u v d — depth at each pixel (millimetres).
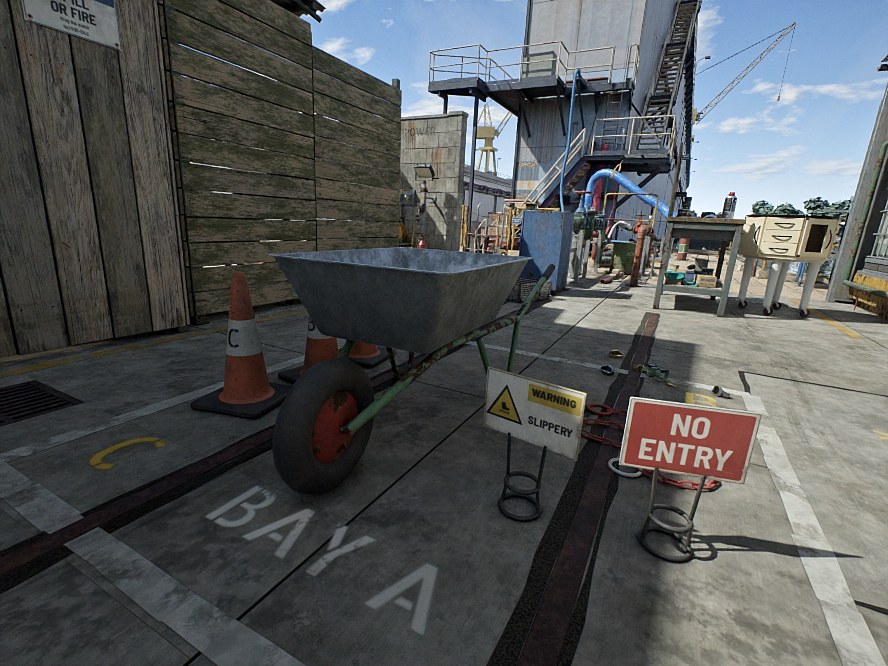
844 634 820
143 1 2125
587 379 2129
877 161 4688
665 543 1037
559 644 770
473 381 2026
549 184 15342
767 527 1113
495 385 1116
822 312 4436
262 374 1655
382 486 1202
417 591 869
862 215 4827
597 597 876
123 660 709
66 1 1874
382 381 1961
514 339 1823
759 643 795
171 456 1295
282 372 1937
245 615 798
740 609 865
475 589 880
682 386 2099
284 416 991
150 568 890
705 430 943
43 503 1064
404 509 1111
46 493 1101
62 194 1972
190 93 2484
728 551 1022
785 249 3830
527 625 806
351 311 1220
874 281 4468
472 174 16092
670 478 1312
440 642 766
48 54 1854
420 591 869
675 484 1258
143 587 845
